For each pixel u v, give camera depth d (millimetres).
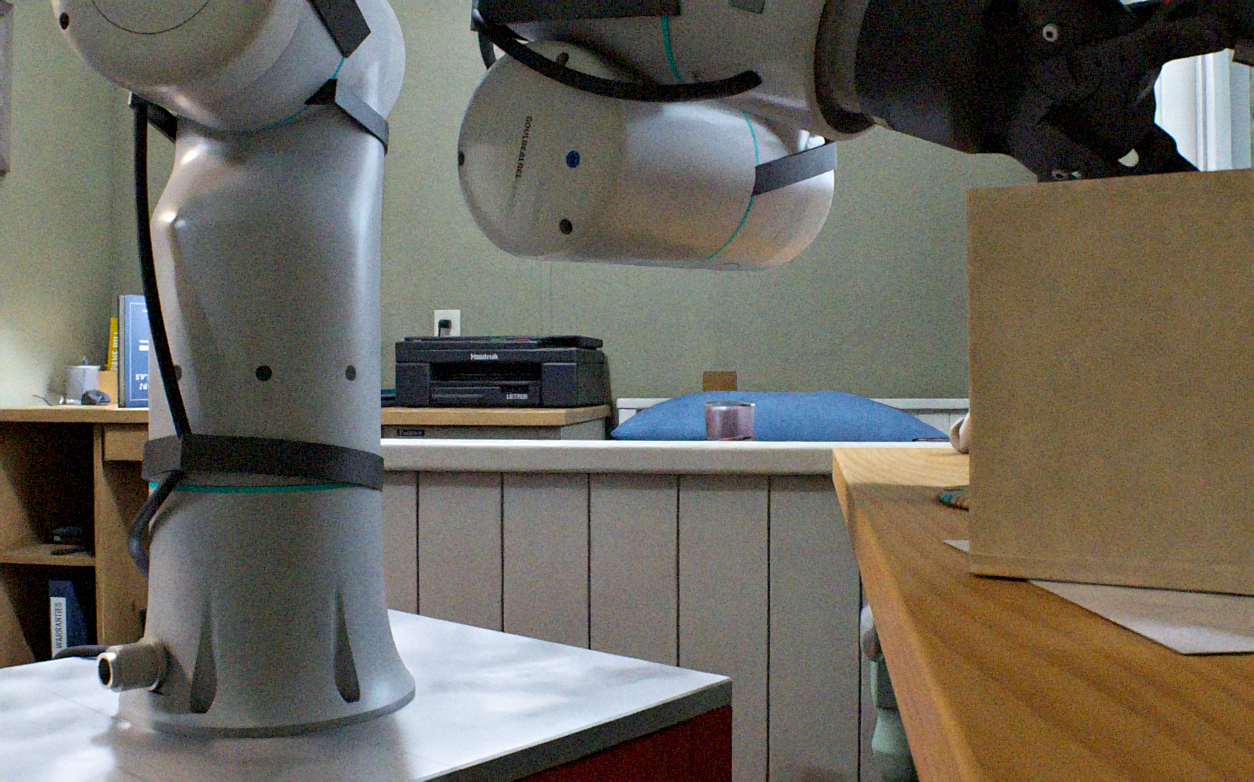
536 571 1027
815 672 994
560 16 519
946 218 2923
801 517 995
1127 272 304
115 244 3236
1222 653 236
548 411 2446
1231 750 174
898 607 295
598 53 536
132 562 2744
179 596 599
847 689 990
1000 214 321
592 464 1001
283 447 595
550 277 3061
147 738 572
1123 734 184
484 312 3089
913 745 248
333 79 613
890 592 319
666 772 656
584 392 2729
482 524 1034
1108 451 309
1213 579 296
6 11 2725
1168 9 396
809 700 995
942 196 2924
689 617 1009
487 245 3086
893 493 572
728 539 1004
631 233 551
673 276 3019
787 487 997
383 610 653
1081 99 426
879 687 864
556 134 528
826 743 993
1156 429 302
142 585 2786
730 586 1004
